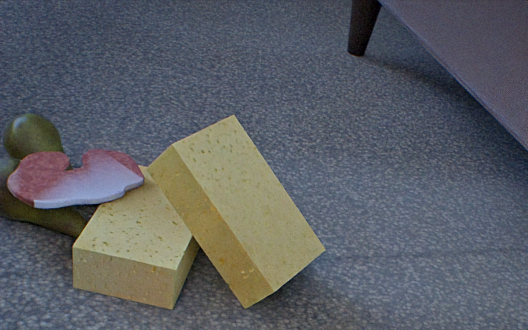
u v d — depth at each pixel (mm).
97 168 800
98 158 812
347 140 1108
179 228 773
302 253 786
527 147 903
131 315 734
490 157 1161
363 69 1327
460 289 878
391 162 1083
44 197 747
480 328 829
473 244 959
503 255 953
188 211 748
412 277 877
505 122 938
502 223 1014
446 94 1317
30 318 704
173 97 1101
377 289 846
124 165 816
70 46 1161
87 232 737
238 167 766
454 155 1141
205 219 741
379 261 888
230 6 1433
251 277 747
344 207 964
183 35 1282
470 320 837
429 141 1161
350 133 1127
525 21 885
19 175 759
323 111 1166
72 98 1038
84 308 728
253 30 1363
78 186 772
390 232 941
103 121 1008
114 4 1325
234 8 1429
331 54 1351
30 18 1210
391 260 895
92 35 1208
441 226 977
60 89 1051
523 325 849
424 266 899
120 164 815
